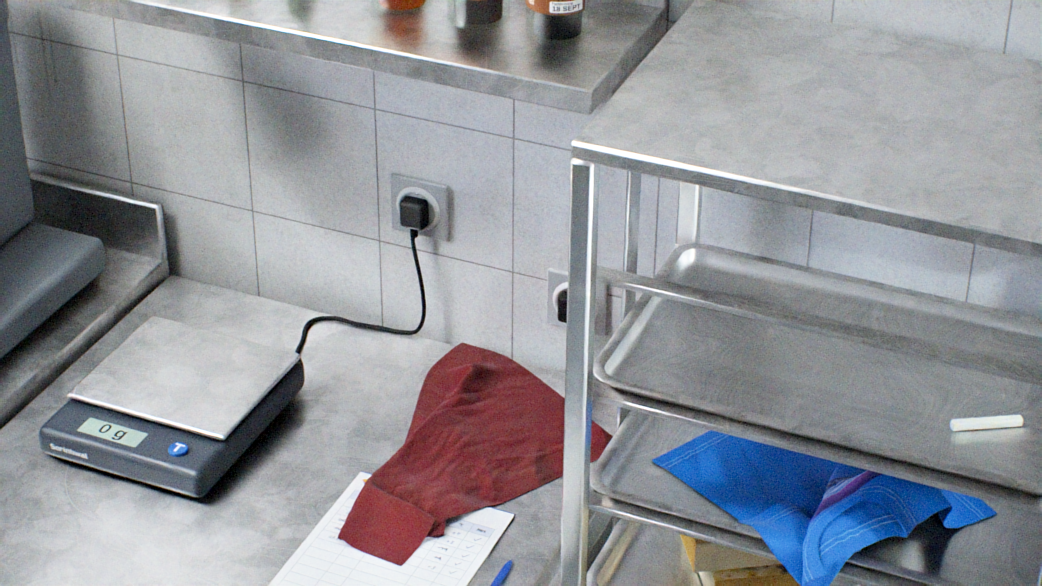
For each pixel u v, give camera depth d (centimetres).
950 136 198.2
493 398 259.2
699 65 211.3
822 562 210.9
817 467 229.0
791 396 215.3
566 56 222.0
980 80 209.0
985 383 217.8
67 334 267.5
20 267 269.3
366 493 238.4
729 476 227.4
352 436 252.0
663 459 230.0
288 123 265.9
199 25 231.7
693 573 236.3
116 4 235.1
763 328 226.6
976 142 197.1
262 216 275.9
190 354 256.3
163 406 246.5
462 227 262.9
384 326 277.0
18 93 282.8
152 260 283.9
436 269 268.2
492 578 229.1
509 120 251.3
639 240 252.5
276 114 265.9
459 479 243.7
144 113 275.2
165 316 275.2
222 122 270.4
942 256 236.2
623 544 239.8
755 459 230.2
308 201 271.3
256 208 275.6
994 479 200.0
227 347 257.7
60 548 232.7
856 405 214.0
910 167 192.6
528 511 239.6
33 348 264.5
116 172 282.8
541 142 251.1
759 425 210.5
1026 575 213.6
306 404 257.8
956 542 218.2
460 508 238.1
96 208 283.6
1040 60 219.1
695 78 208.6
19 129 270.6
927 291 239.4
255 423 247.6
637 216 222.5
